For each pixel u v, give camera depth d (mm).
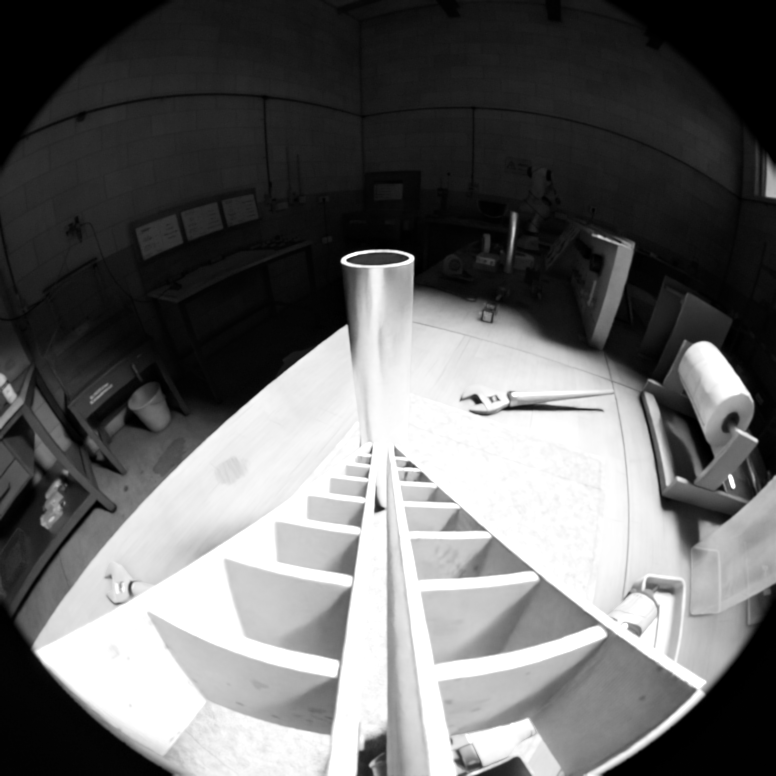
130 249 1200
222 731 68
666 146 1036
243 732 75
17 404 399
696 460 273
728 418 170
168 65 526
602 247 516
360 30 1501
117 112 507
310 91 1742
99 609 123
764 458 623
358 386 188
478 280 884
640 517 235
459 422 387
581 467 310
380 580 225
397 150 2719
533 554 232
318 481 62
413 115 2312
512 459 332
